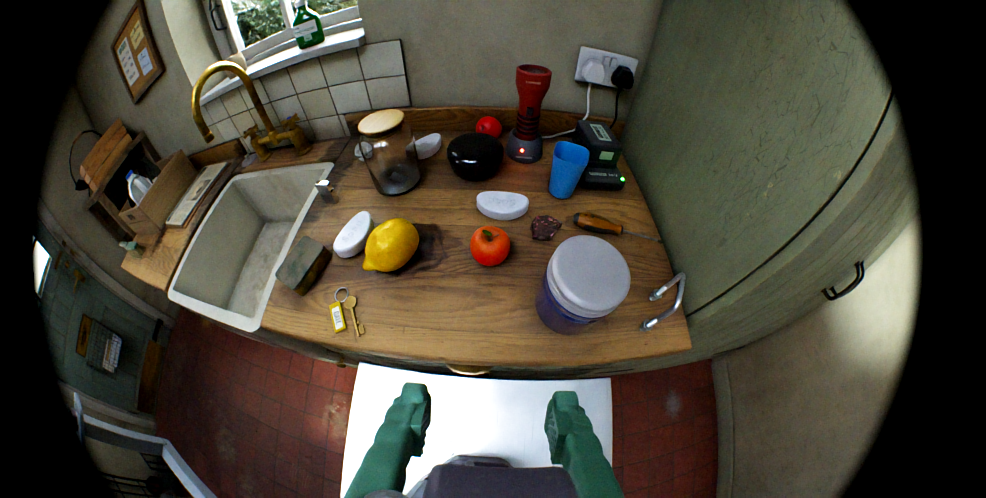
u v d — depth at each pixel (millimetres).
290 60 417
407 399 128
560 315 296
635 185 522
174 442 581
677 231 394
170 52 256
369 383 459
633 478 764
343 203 492
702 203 324
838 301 300
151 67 241
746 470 479
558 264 282
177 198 536
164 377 834
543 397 447
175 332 1061
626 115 555
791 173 146
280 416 919
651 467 779
